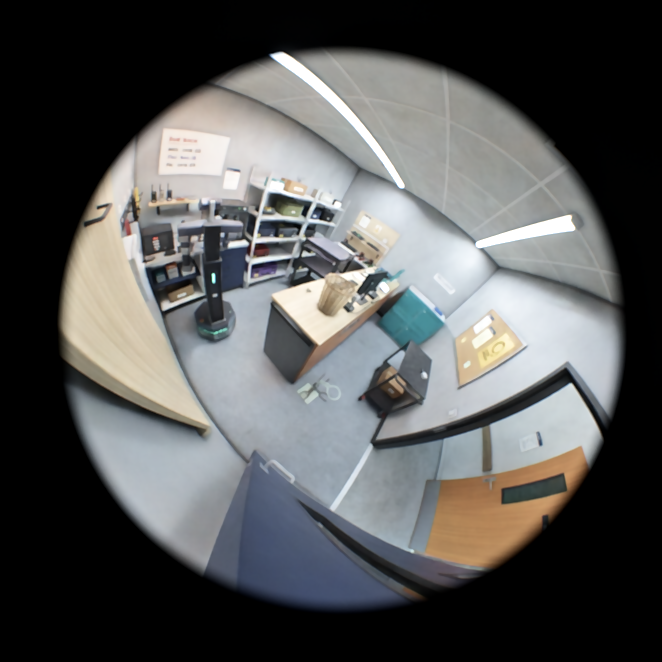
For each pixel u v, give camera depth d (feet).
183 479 0.531
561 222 0.803
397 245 9.338
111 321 0.367
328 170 6.647
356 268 11.687
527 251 2.674
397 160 3.954
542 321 2.237
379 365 8.803
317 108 2.043
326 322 4.458
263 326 6.782
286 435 4.515
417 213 7.695
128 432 0.327
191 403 1.522
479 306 6.251
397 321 10.144
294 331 4.026
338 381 6.919
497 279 5.914
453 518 2.686
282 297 4.238
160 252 3.076
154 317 2.626
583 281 1.012
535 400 1.702
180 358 4.014
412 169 4.030
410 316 9.505
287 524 0.377
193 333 4.794
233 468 1.819
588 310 0.941
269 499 0.555
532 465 1.916
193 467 0.789
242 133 2.514
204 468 0.963
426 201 6.927
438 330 9.367
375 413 6.678
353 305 5.681
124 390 0.344
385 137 2.683
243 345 5.748
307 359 4.427
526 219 1.745
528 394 1.793
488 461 3.873
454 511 2.915
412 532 3.178
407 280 10.034
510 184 1.354
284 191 5.118
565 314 1.560
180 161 1.870
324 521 1.095
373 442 5.446
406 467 5.380
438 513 3.299
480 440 5.141
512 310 3.702
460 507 2.887
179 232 2.165
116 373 0.300
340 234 11.062
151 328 1.258
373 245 9.986
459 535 1.932
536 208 1.225
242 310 6.689
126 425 0.341
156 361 0.995
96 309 0.234
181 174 2.241
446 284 8.678
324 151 5.339
